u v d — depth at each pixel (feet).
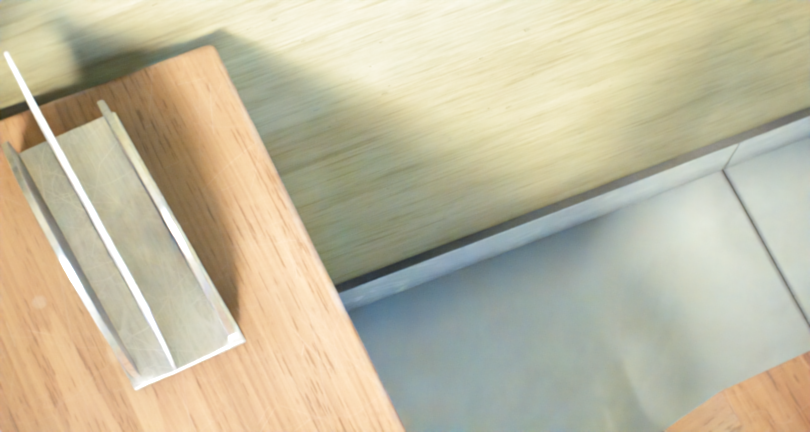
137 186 2.594
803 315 5.084
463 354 5.056
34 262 2.572
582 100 3.983
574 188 4.813
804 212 5.171
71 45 2.604
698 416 2.076
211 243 2.579
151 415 2.506
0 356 2.532
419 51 3.236
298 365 2.526
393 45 3.151
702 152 4.935
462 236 4.853
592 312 5.089
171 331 2.531
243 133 2.627
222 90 2.647
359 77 3.248
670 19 3.638
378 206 4.196
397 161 3.886
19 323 2.546
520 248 5.145
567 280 5.117
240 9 2.723
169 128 2.630
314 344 2.535
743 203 5.181
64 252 2.332
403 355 5.056
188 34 2.739
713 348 5.055
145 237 2.572
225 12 2.711
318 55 3.053
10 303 2.554
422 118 3.647
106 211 2.584
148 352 2.522
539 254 5.140
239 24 2.780
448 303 5.099
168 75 2.655
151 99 2.644
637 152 4.689
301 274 2.565
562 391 5.023
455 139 3.894
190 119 2.634
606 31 3.551
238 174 2.609
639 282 5.113
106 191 2.593
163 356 2.521
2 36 2.478
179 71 2.657
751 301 5.094
